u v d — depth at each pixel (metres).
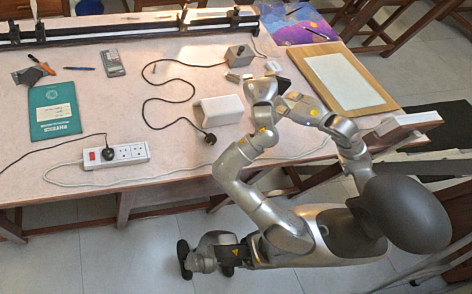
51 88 1.117
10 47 1.207
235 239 0.995
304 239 0.613
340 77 1.204
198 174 0.947
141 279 1.501
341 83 1.183
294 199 1.788
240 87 1.178
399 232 0.478
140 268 1.531
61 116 1.044
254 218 0.665
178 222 1.680
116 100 1.112
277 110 0.851
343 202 1.789
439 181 1.901
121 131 1.032
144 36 1.281
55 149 0.979
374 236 0.567
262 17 1.461
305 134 1.056
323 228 0.622
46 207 1.699
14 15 2.032
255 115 0.669
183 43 1.319
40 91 1.107
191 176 0.943
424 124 0.918
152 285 1.487
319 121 0.738
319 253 0.610
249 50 1.211
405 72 2.501
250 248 0.941
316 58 1.266
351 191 1.834
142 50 1.280
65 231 1.521
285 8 1.518
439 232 0.455
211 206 1.603
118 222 1.483
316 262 0.623
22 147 0.978
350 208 0.583
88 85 1.149
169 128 1.048
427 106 2.279
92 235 1.619
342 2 3.101
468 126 2.178
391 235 0.489
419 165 1.098
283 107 0.838
